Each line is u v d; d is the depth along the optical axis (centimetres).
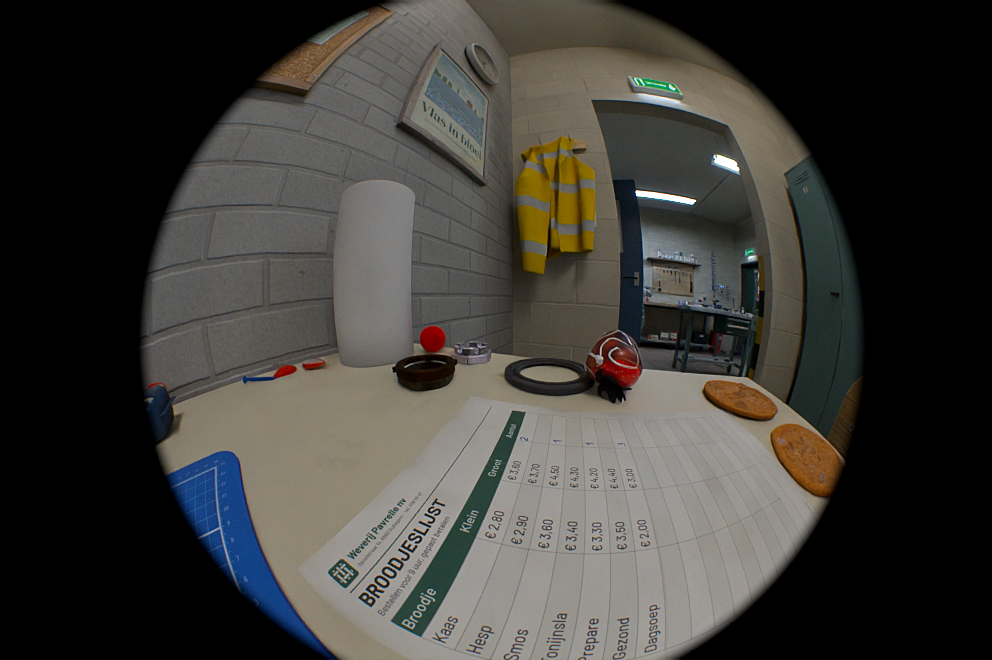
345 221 17.0
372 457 8.0
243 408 7.5
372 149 23.4
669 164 158.7
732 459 5.1
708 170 123.5
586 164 70.2
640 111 49.2
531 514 5.7
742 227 188.2
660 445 8.3
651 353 305.7
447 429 11.0
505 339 95.8
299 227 17.6
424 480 7.1
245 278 11.6
